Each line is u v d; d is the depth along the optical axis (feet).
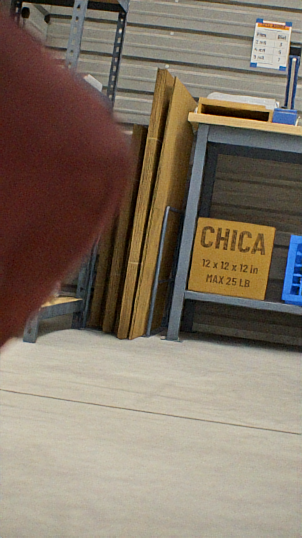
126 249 17.125
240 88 19.559
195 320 19.638
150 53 19.721
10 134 1.076
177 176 18.187
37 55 1.196
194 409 10.434
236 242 17.868
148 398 10.756
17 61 1.147
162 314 19.450
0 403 9.300
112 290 16.946
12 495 6.233
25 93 1.121
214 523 6.203
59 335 15.733
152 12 19.712
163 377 12.548
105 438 8.367
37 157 1.088
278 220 19.519
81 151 1.140
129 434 8.671
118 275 16.933
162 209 17.067
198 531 5.983
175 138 17.176
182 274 17.227
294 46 17.855
